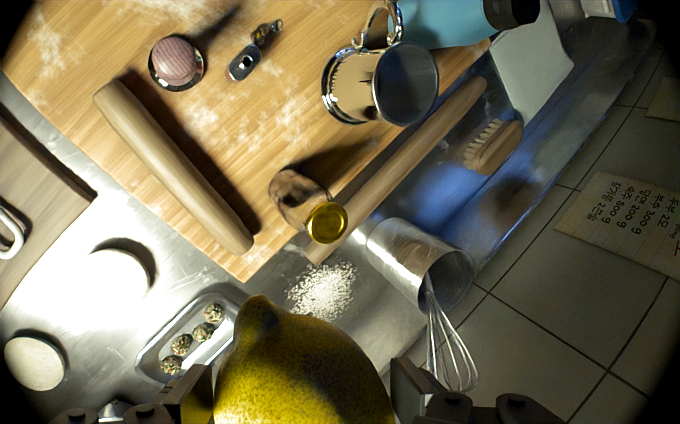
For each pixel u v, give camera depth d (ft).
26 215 1.036
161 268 1.381
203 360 1.555
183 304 1.476
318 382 0.357
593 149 1.870
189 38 1.088
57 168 1.083
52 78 0.933
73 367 1.319
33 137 1.023
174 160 1.085
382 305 1.937
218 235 1.237
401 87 1.324
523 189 1.906
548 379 1.245
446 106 1.682
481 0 0.966
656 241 1.301
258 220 1.417
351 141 1.497
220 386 0.379
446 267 1.733
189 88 1.111
